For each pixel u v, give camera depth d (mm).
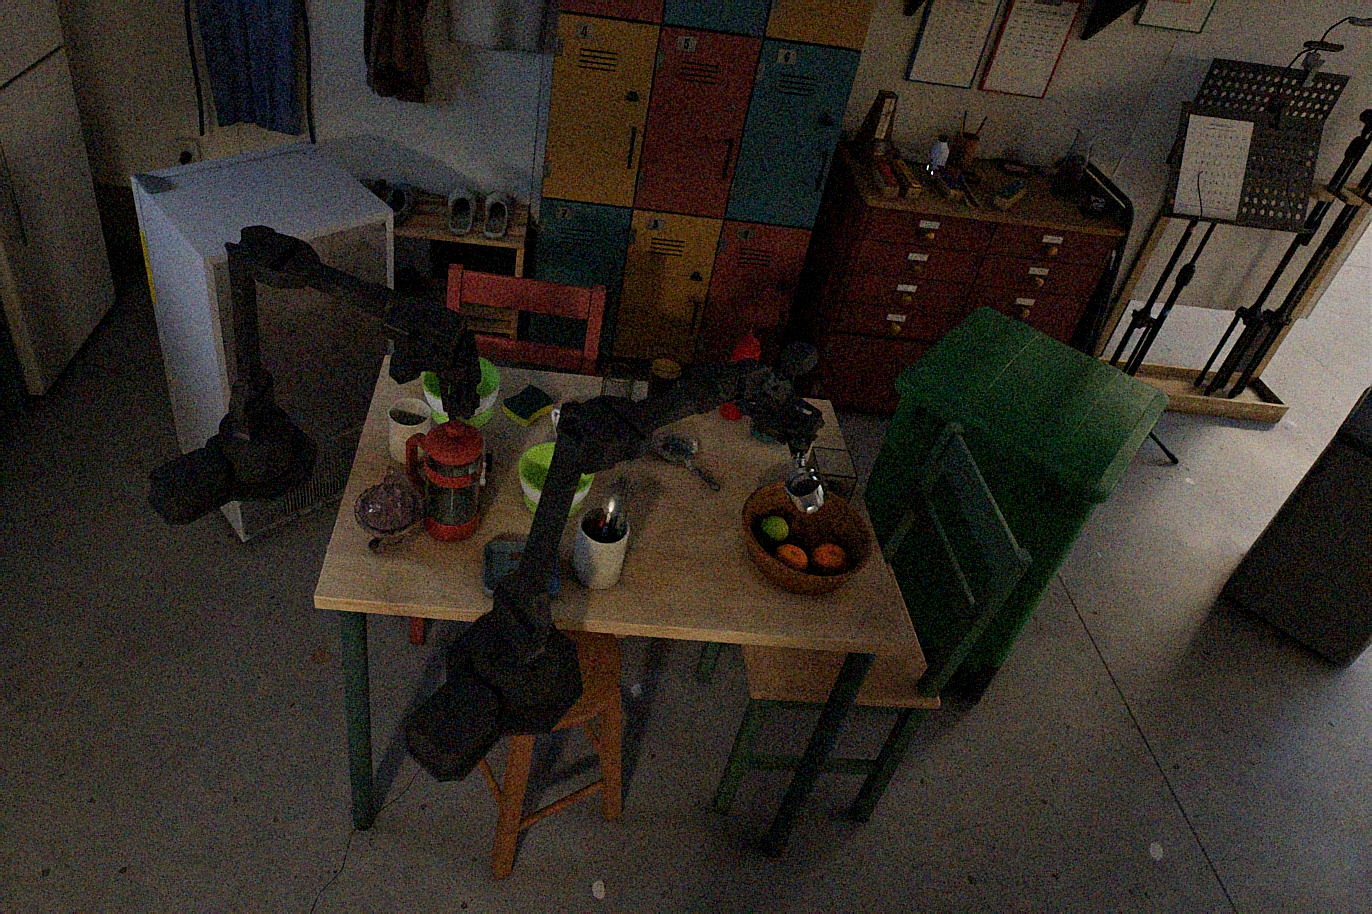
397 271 3594
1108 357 3814
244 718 2075
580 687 1363
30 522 2443
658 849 1952
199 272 2017
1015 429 1972
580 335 3191
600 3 2558
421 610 1464
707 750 2153
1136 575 2794
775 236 2970
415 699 2168
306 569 2434
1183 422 3495
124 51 2986
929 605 2274
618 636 2376
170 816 1882
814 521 1696
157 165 3212
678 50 2632
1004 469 2004
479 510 1584
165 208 2118
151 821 1869
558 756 2096
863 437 3180
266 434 1606
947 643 1734
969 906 1931
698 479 1776
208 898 1767
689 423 1910
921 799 2116
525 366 3270
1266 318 3446
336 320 2298
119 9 2910
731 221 2941
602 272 3049
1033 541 2016
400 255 3554
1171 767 2263
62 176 2767
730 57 2642
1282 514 2574
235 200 2187
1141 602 2705
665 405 1259
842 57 2640
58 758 1948
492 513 1638
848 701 1644
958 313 3018
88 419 2784
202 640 2223
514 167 3213
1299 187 2797
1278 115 2762
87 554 2383
